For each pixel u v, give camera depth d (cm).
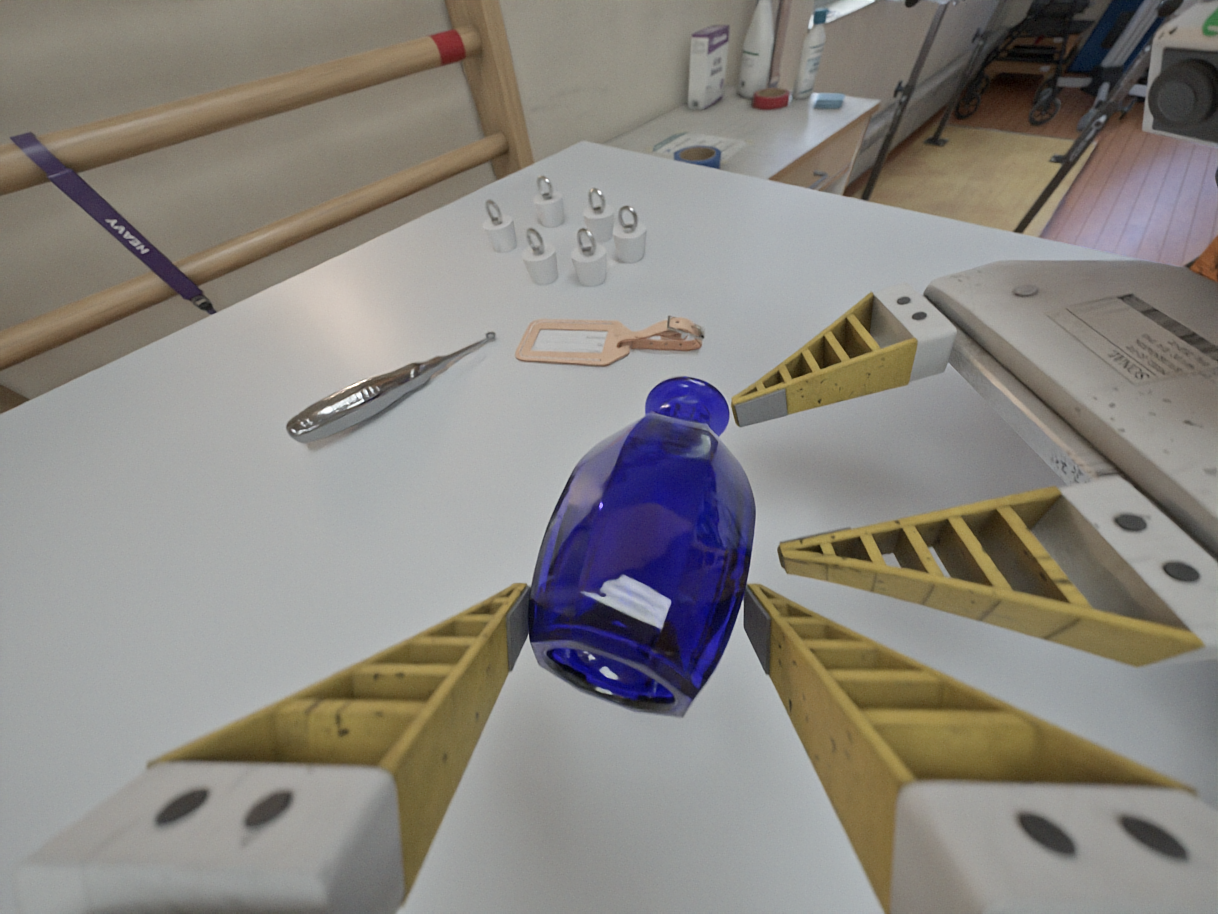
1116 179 218.6
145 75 48.9
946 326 13.3
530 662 20.1
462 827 16.6
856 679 7.0
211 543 25.9
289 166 62.4
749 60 105.6
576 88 89.8
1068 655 18.3
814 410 28.1
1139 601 8.0
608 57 91.5
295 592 23.4
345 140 65.6
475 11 60.9
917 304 14.3
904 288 15.1
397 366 35.2
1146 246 180.6
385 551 24.5
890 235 40.8
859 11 158.5
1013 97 306.3
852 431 26.7
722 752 17.3
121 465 30.9
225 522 26.8
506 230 43.8
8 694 21.4
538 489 26.2
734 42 117.8
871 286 36.0
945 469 24.4
